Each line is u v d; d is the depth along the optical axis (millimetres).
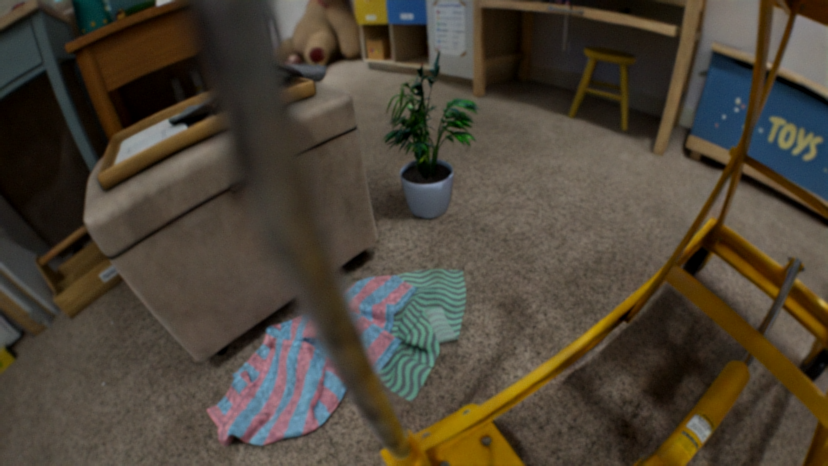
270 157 74
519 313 607
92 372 474
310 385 468
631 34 1313
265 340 566
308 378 476
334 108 489
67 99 410
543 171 1000
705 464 336
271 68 65
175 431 416
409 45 2017
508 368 521
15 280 454
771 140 783
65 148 665
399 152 1135
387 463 296
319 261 100
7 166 503
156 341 557
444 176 801
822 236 683
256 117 67
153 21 484
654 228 770
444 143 1174
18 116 486
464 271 697
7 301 426
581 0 1388
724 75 819
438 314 613
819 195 697
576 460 390
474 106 694
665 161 1054
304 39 2516
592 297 621
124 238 316
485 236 779
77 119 449
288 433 422
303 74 506
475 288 660
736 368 316
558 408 458
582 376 495
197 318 448
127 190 319
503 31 1607
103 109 481
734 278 612
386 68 2148
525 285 658
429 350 548
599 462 382
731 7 887
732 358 464
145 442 388
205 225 409
